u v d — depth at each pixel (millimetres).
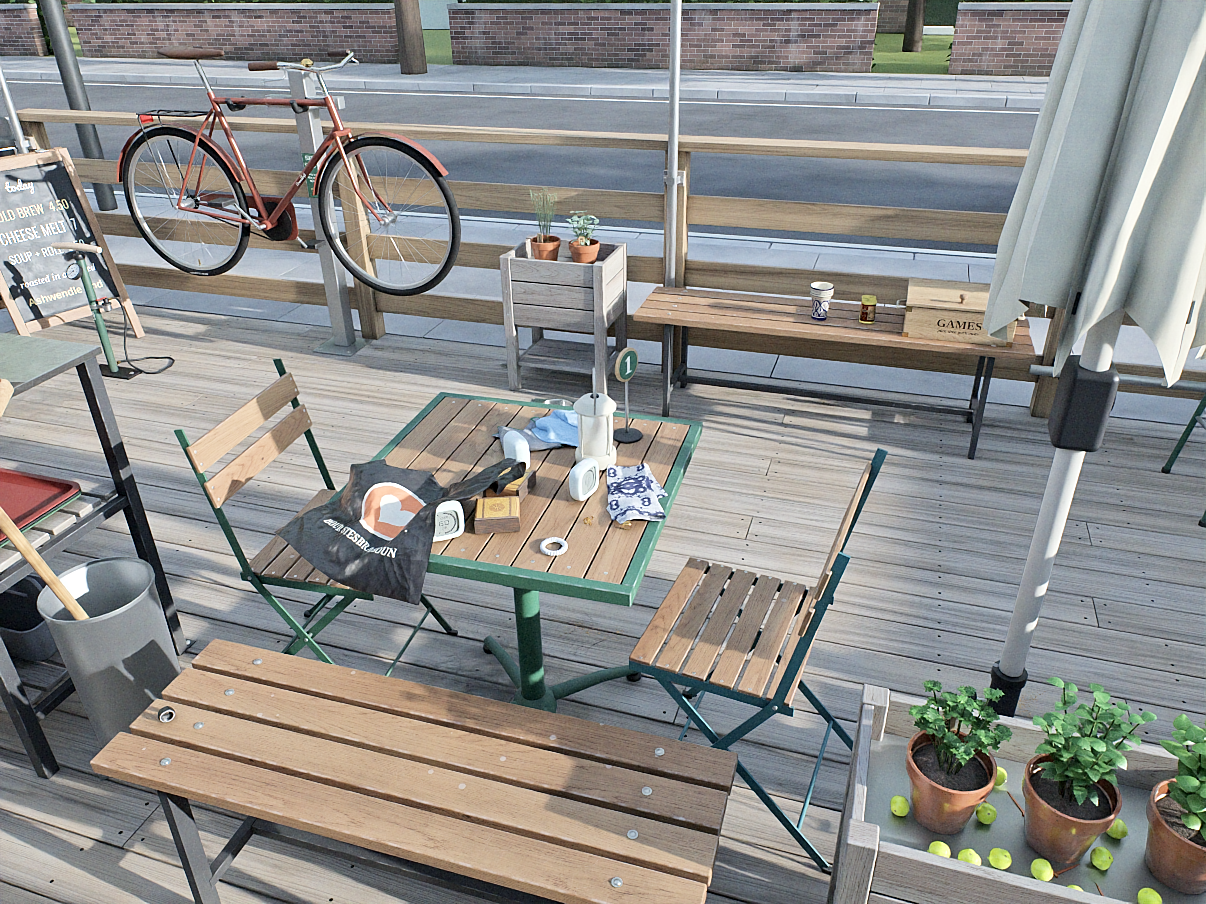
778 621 1983
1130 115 1317
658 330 4190
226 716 1777
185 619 2750
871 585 2834
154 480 3476
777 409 3906
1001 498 3258
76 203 4514
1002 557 2949
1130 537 3033
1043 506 1758
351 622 2724
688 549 3020
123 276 5062
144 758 1688
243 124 4299
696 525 3142
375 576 1731
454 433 2182
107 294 4632
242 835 1927
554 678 2501
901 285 3747
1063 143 1348
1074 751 1293
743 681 1825
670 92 3579
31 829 2100
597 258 4022
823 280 3839
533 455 2081
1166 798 1357
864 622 2682
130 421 3917
